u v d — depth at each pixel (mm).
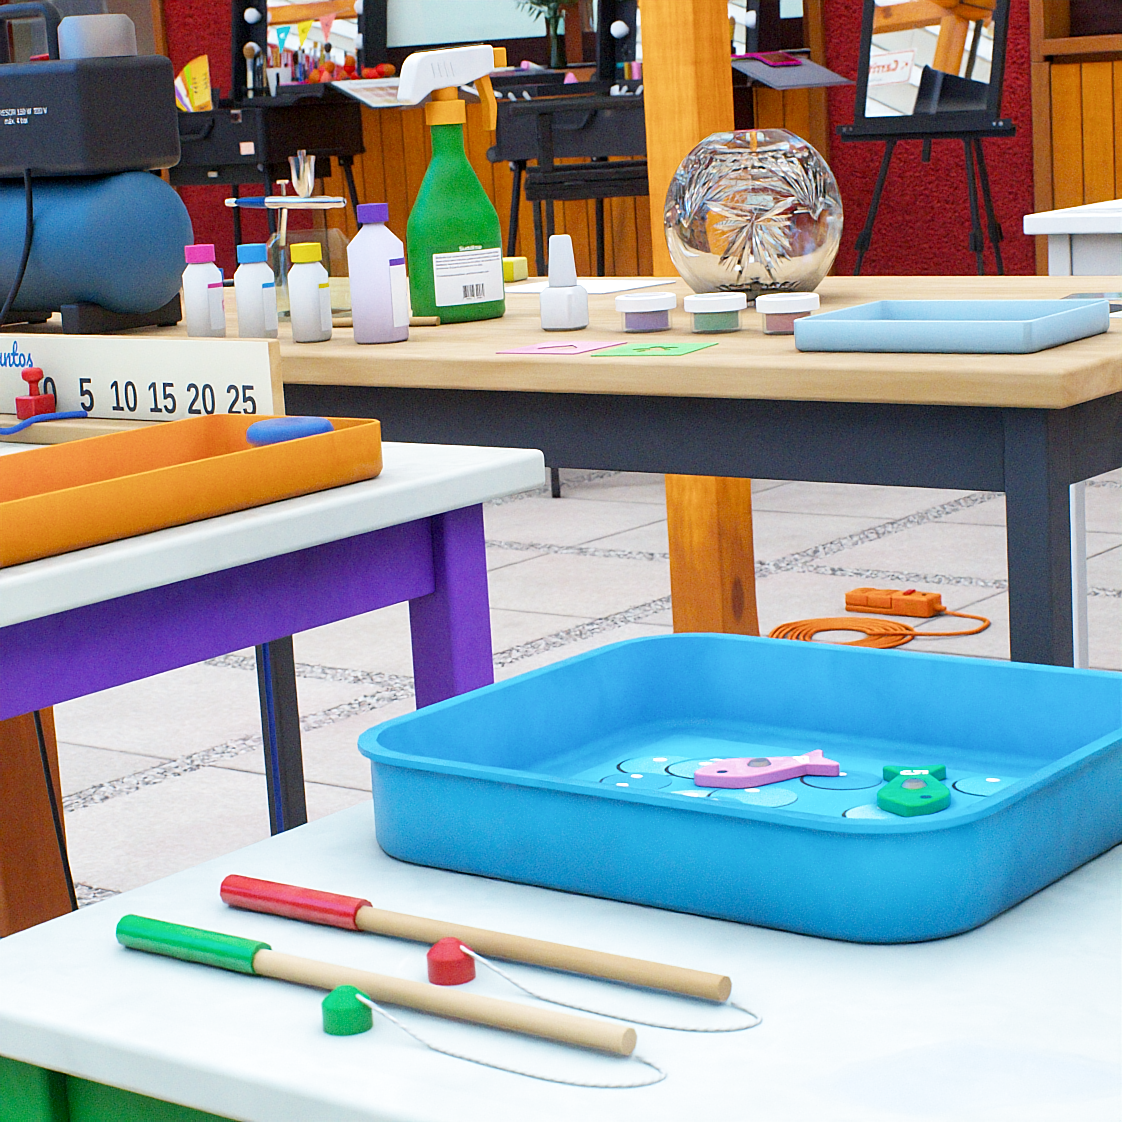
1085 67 6961
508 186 8233
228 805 3672
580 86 7289
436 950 1178
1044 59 7024
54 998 1191
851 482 1763
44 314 2428
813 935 1213
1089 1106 999
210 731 4107
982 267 6420
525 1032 1112
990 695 1467
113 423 1848
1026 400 1636
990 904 1209
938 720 1491
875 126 6622
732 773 1452
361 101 7509
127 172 2234
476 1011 1117
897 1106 1010
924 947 1187
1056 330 1734
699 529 4070
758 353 1812
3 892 2965
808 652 1538
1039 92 7048
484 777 1305
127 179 2226
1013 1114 996
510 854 1312
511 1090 1050
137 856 3452
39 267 2251
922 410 1718
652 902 1262
